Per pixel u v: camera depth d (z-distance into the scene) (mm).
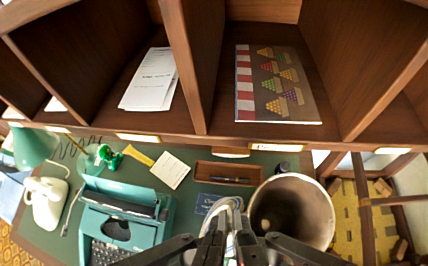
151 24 317
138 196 452
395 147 144
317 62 214
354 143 152
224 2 271
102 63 202
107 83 218
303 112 176
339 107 161
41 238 476
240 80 209
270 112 179
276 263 88
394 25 79
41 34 111
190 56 98
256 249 78
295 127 169
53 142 414
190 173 613
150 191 429
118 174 626
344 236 495
